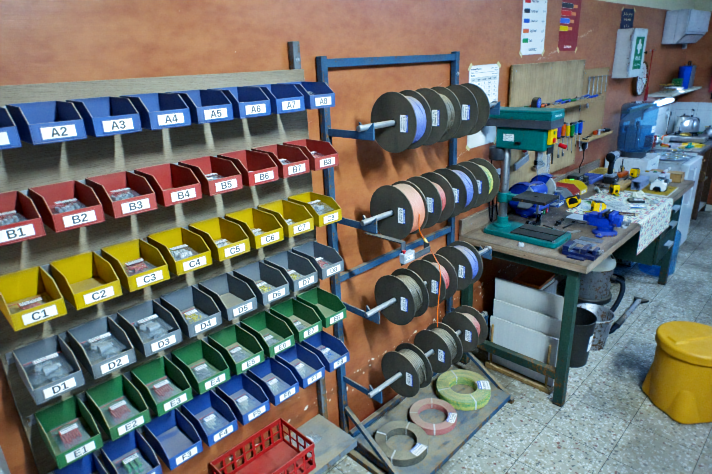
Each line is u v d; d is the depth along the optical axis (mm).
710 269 4082
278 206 1701
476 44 2450
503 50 2642
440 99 1823
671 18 4469
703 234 4844
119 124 1121
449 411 2446
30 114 1131
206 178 1316
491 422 2497
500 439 2384
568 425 2452
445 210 2021
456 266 2263
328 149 1656
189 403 1611
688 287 3795
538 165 2487
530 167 3107
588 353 2891
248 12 1533
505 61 2680
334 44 1804
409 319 1975
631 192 3350
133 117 1141
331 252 1793
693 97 5327
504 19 2584
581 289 3523
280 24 1624
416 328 2609
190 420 1563
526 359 2661
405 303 1965
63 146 1206
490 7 2469
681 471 2156
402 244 1704
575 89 3346
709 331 2483
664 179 3326
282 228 1528
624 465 2201
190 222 1493
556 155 3353
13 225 1016
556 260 2338
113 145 1289
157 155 1377
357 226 1848
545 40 2955
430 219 1975
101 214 1136
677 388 2414
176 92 1362
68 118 1128
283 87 1532
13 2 1114
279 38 1632
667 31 4516
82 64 1238
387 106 1768
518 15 2675
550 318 2610
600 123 3858
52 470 1354
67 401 1329
